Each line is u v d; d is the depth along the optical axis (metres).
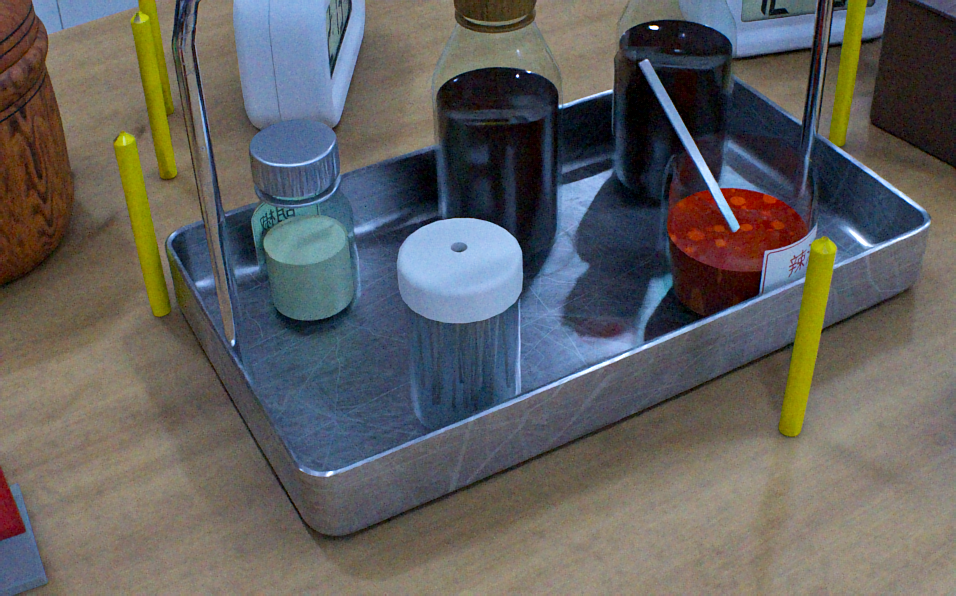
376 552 0.439
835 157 0.566
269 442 0.450
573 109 0.602
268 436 0.448
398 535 0.445
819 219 0.577
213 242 0.441
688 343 0.474
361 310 0.536
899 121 0.631
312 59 0.607
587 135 0.615
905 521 0.440
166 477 0.469
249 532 0.447
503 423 0.446
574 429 0.468
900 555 0.428
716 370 0.493
